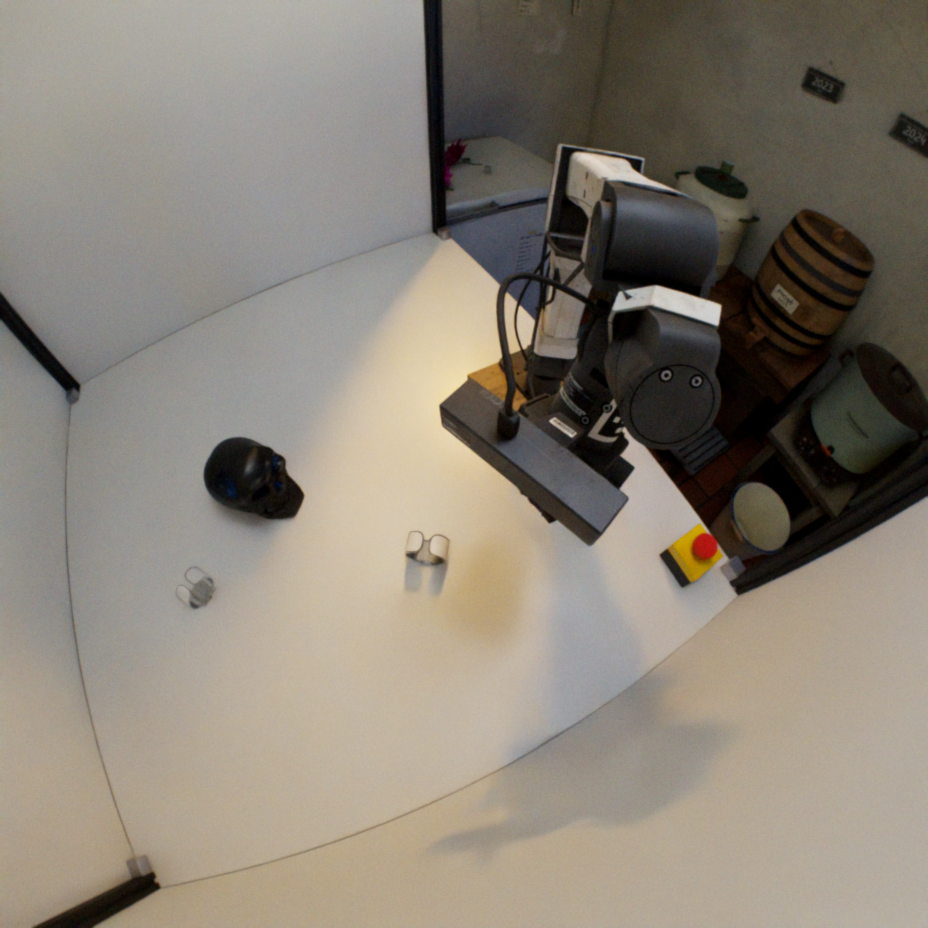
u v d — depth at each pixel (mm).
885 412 884
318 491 702
